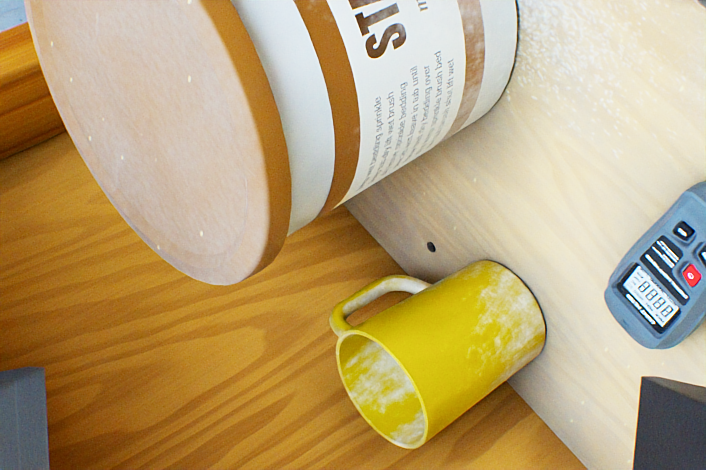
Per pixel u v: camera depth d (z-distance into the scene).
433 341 0.741
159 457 0.776
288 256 0.883
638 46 0.623
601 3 0.629
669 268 0.636
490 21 0.663
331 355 0.843
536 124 0.710
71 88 0.715
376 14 0.612
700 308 0.640
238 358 0.828
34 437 0.108
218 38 0.554
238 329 0.841
